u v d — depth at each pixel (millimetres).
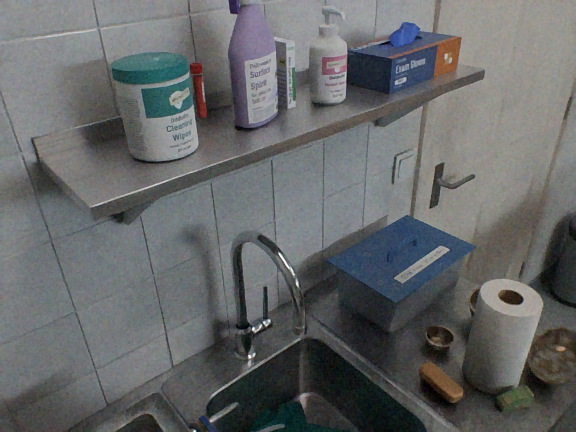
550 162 2073
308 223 1187
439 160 1486
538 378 996
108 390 988
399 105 904
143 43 758
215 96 870
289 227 1148
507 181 1868
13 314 796
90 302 880
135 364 1007
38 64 677
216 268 1047
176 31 785
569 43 1756
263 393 1116
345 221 1282
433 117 1346
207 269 1032
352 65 962
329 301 1245
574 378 980
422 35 1046
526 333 905
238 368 1066
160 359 1047
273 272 1175
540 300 916
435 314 1194
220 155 709
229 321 1142
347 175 1211
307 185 1131
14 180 716
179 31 788
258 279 1150
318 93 870
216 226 1003
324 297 1258
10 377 837
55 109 714
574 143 2160
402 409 982
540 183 2095
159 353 1038
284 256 826
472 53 1382
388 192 1358
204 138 765
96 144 757
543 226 2333
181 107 669
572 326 2394
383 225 1409
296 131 779
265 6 872
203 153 716
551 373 1031
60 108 718
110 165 690
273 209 1094
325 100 872
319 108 868
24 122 695
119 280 901
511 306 903
